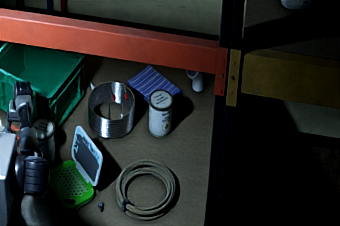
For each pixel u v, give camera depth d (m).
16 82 3.570
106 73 4.255
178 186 3.790
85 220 3.632
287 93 3.000
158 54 2.995
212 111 4.118
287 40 3.009
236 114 4.926
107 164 3.853
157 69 4.296
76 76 4.042
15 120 3.653
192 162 3.891
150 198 3.735
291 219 5.070
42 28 3.009
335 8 3.152
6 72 3.911
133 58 3.018
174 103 4.140
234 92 3.023
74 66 3.963
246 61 2.958
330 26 3.078
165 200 3.679
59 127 3.971
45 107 3.870
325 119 4.854
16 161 3.030
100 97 4.081
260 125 4.941
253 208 5.112
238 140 5.018
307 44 3.001
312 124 4.885
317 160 5.010
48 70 4.147
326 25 3.080
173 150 3.933
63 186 3.716
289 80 2.971
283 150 5.008
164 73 4.279
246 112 4.909
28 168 3.026
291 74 2.958
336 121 4.850
